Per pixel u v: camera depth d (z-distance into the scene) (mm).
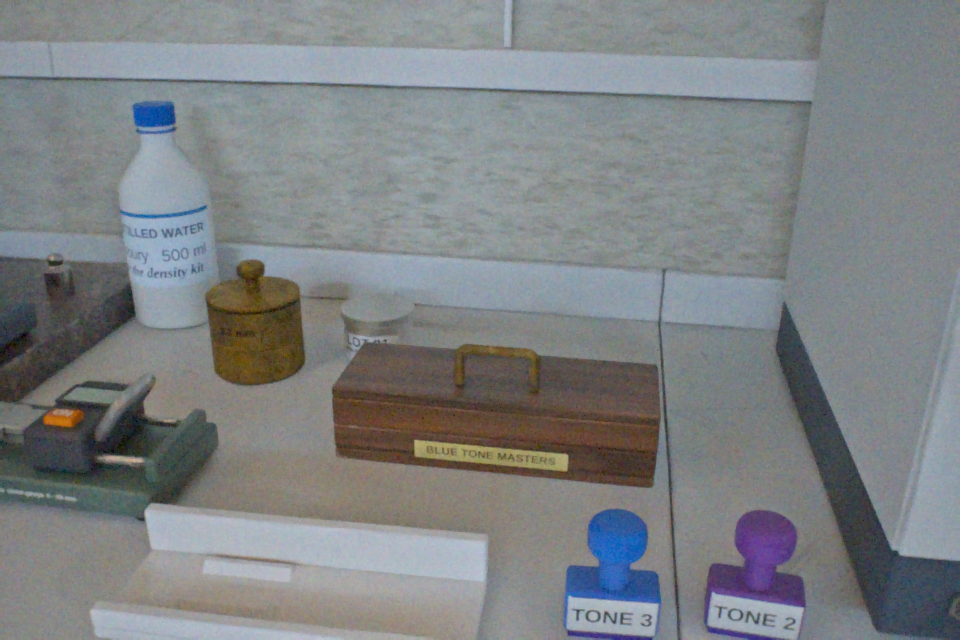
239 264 606
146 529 456
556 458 498
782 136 667
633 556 364
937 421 333
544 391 503
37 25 729
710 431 559
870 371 416
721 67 635
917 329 356
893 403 379
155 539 427
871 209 433
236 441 540
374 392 502
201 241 686
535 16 663
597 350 673
